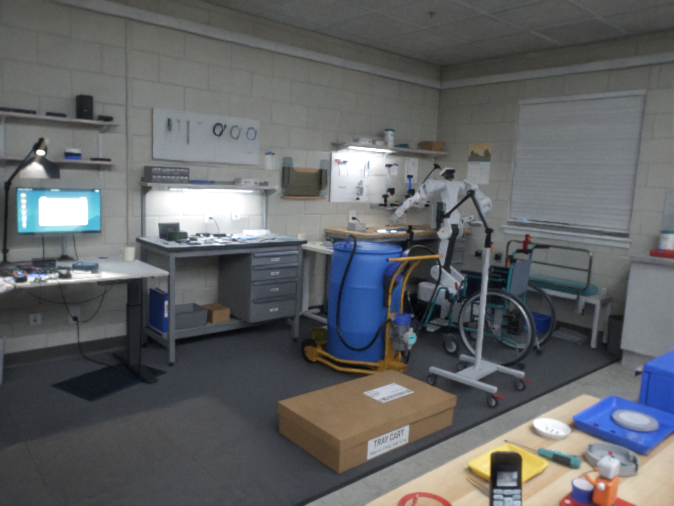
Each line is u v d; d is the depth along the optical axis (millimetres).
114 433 2768
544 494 1082
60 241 3693
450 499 1049
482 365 3683
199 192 4321
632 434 1361
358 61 5237
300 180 4955
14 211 3488
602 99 4748
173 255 3648
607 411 1495
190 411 3062
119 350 4026
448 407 2988
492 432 2978
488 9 4021
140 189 4007
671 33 4291
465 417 3153
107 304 3962
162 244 3714
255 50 4479
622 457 1235
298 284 4395
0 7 3293
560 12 3979
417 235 5247
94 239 3839
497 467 873
